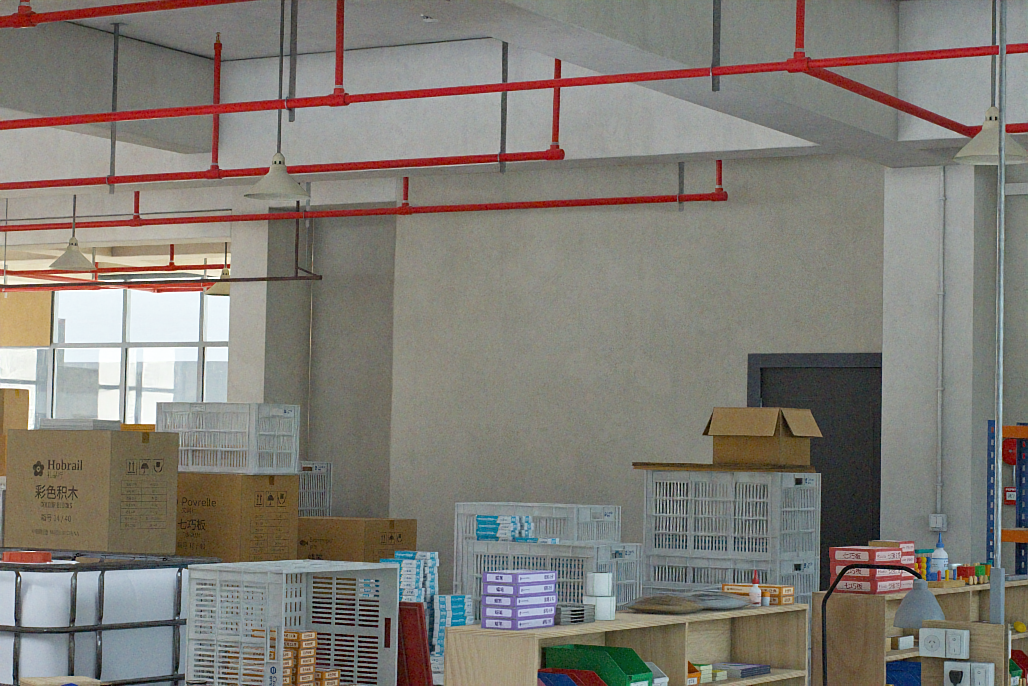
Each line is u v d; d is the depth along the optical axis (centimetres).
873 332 1268.0
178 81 1310.0
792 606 688.9
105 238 1554.0
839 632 760.9
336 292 1514.9
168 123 1301.9
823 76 847.7
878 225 1270.1
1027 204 1227.5
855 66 1080.8
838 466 1275.4
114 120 994.6
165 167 1360.6
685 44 926.0
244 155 1331.2
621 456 1343.6
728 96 998.8
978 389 1204.2
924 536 1204.5
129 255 1879.0
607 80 870.7
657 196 1260.4
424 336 1418.2
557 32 858.5
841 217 1281.6
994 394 1226.0
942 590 799.6
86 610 844.0
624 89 1205.9
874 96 890.8
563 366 1366.9
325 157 1301.7
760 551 1033.8
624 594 1012.5
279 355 1493.5
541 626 574.3
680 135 1187.6
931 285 1210.3
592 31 859.5
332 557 1245.6
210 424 1152.8
